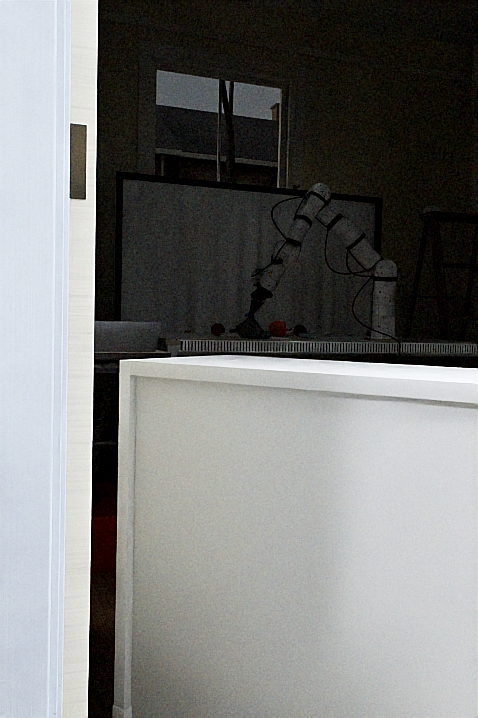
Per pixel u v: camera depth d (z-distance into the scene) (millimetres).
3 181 642
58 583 690
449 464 897
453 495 895
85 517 848
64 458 748
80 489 844
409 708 936
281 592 1044
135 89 3848
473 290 4559
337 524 989
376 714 963
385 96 4394
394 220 4468
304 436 1015
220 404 1099
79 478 843
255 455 1064
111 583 2123
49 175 655
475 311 4539
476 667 885
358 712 978
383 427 946
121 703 1212
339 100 4284
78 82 817
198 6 3945
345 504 981
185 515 1144
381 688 958
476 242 4100
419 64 4466
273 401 1043
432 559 913
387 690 953
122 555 1202
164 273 3557
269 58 4110
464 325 4221
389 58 4388
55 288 673
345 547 983
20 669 672
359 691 976
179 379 1144
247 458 1072
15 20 638
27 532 667
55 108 655
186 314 3602
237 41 4024
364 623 969
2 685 667
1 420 653
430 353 2799
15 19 638
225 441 1095
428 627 918
